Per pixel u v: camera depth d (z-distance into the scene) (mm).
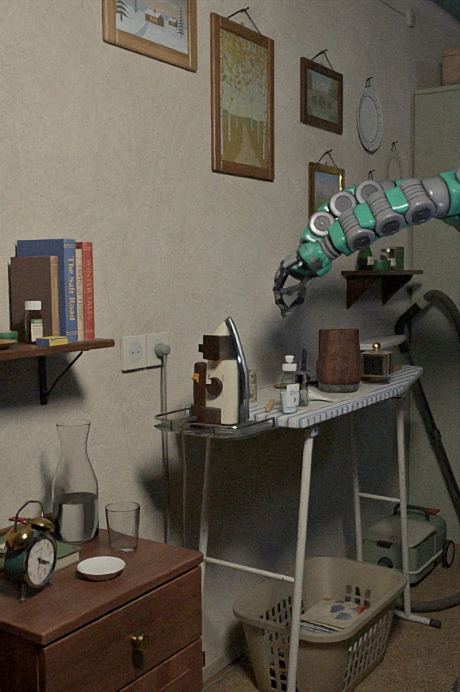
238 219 2381
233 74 2307
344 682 2198
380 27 3155
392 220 1857
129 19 1927
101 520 1945
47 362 1772
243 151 2370
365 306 3169
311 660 2127
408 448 3638
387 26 3210
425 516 3234
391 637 2611
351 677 2240
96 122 1863
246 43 2355
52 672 1279
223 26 2238
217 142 2242
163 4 2031
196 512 2276
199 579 1608
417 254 3485
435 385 3490
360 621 2165
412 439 3571
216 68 2220
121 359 1971
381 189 2090
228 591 2437
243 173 2360
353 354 2202
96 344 1648
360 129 3011
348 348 2196
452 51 3364
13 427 1701
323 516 2952
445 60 3385
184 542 1783
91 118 1848
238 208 2378
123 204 1954
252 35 2364
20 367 1708
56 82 1753
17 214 1681
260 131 2443
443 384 3470
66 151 1788
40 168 1727
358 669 2275
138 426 2044
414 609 2783
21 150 1681
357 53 2995
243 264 2416
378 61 3155
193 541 2271
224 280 2335
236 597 2477
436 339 3470
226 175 2317
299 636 2102
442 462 3353
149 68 2010
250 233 2440
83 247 1647
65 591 1421
